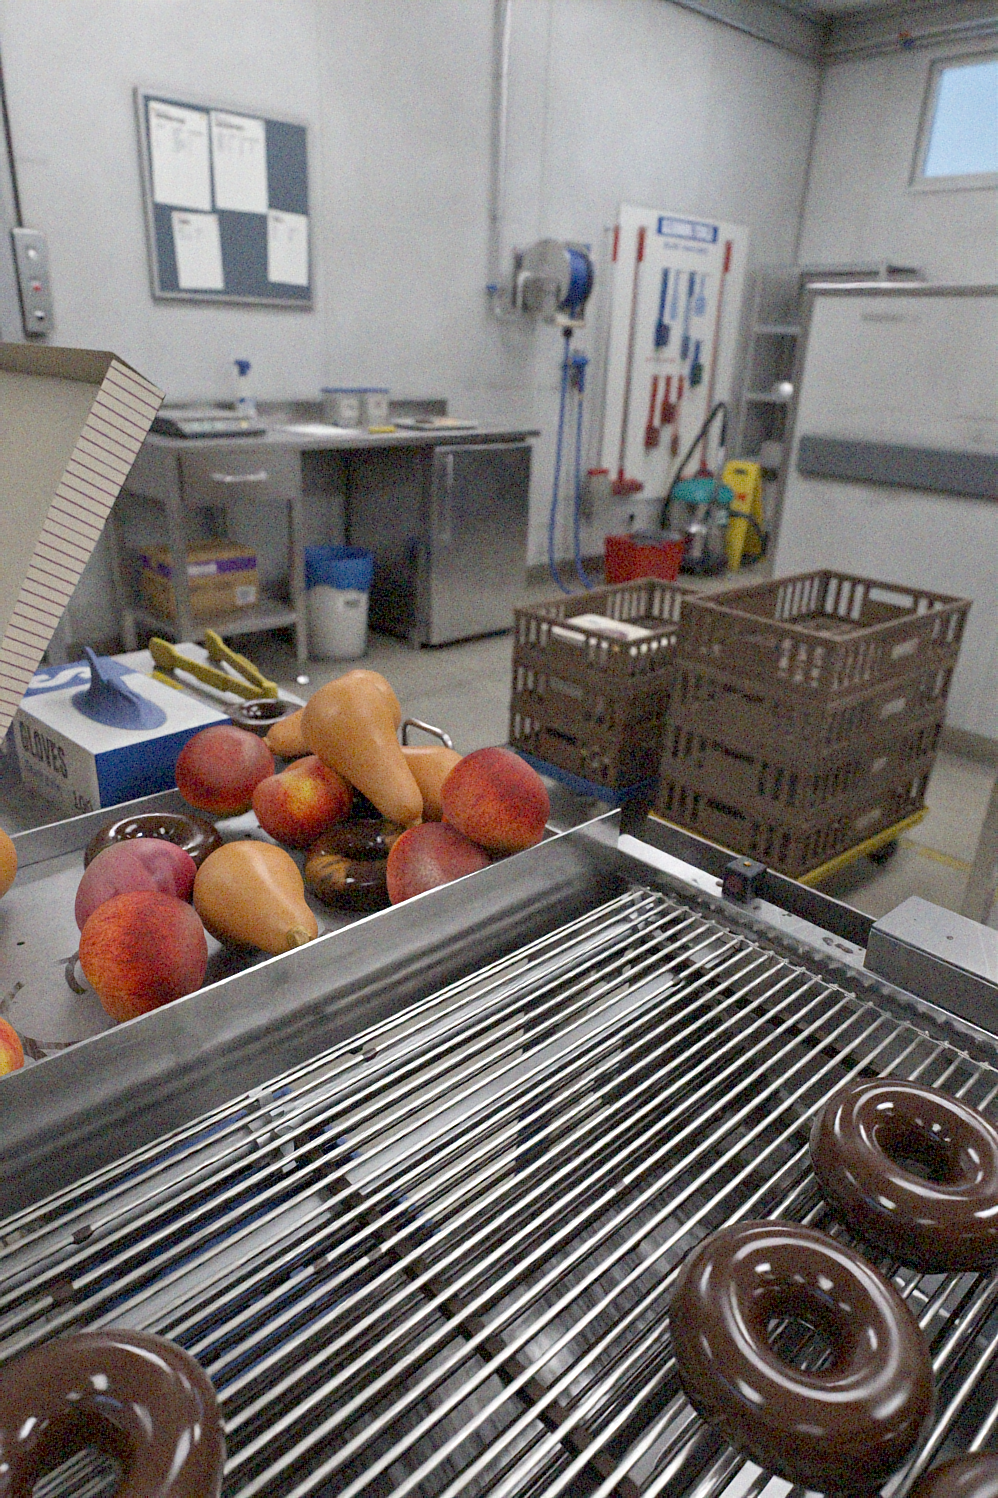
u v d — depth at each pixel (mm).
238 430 3333
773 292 5969
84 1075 443
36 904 642
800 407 3333
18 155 3076
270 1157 472
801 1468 312
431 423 3884
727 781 2209
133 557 3729
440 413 4493
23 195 3119
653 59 4742
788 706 2044
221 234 3559
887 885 2456
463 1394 346
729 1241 374
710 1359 332
